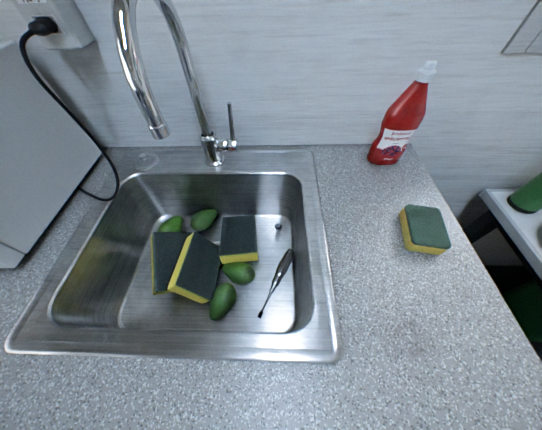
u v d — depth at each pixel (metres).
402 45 0.428
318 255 0.415
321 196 0.504
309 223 0.458
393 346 0.326
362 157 0.580
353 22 0.402
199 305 0.534
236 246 0.552
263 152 0.603
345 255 0.415
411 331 0.336
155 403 0.296
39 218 0.447
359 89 0.497
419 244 0.392
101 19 0.409
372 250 0.419
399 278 0.386
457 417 0.278
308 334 0.337
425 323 0.342
